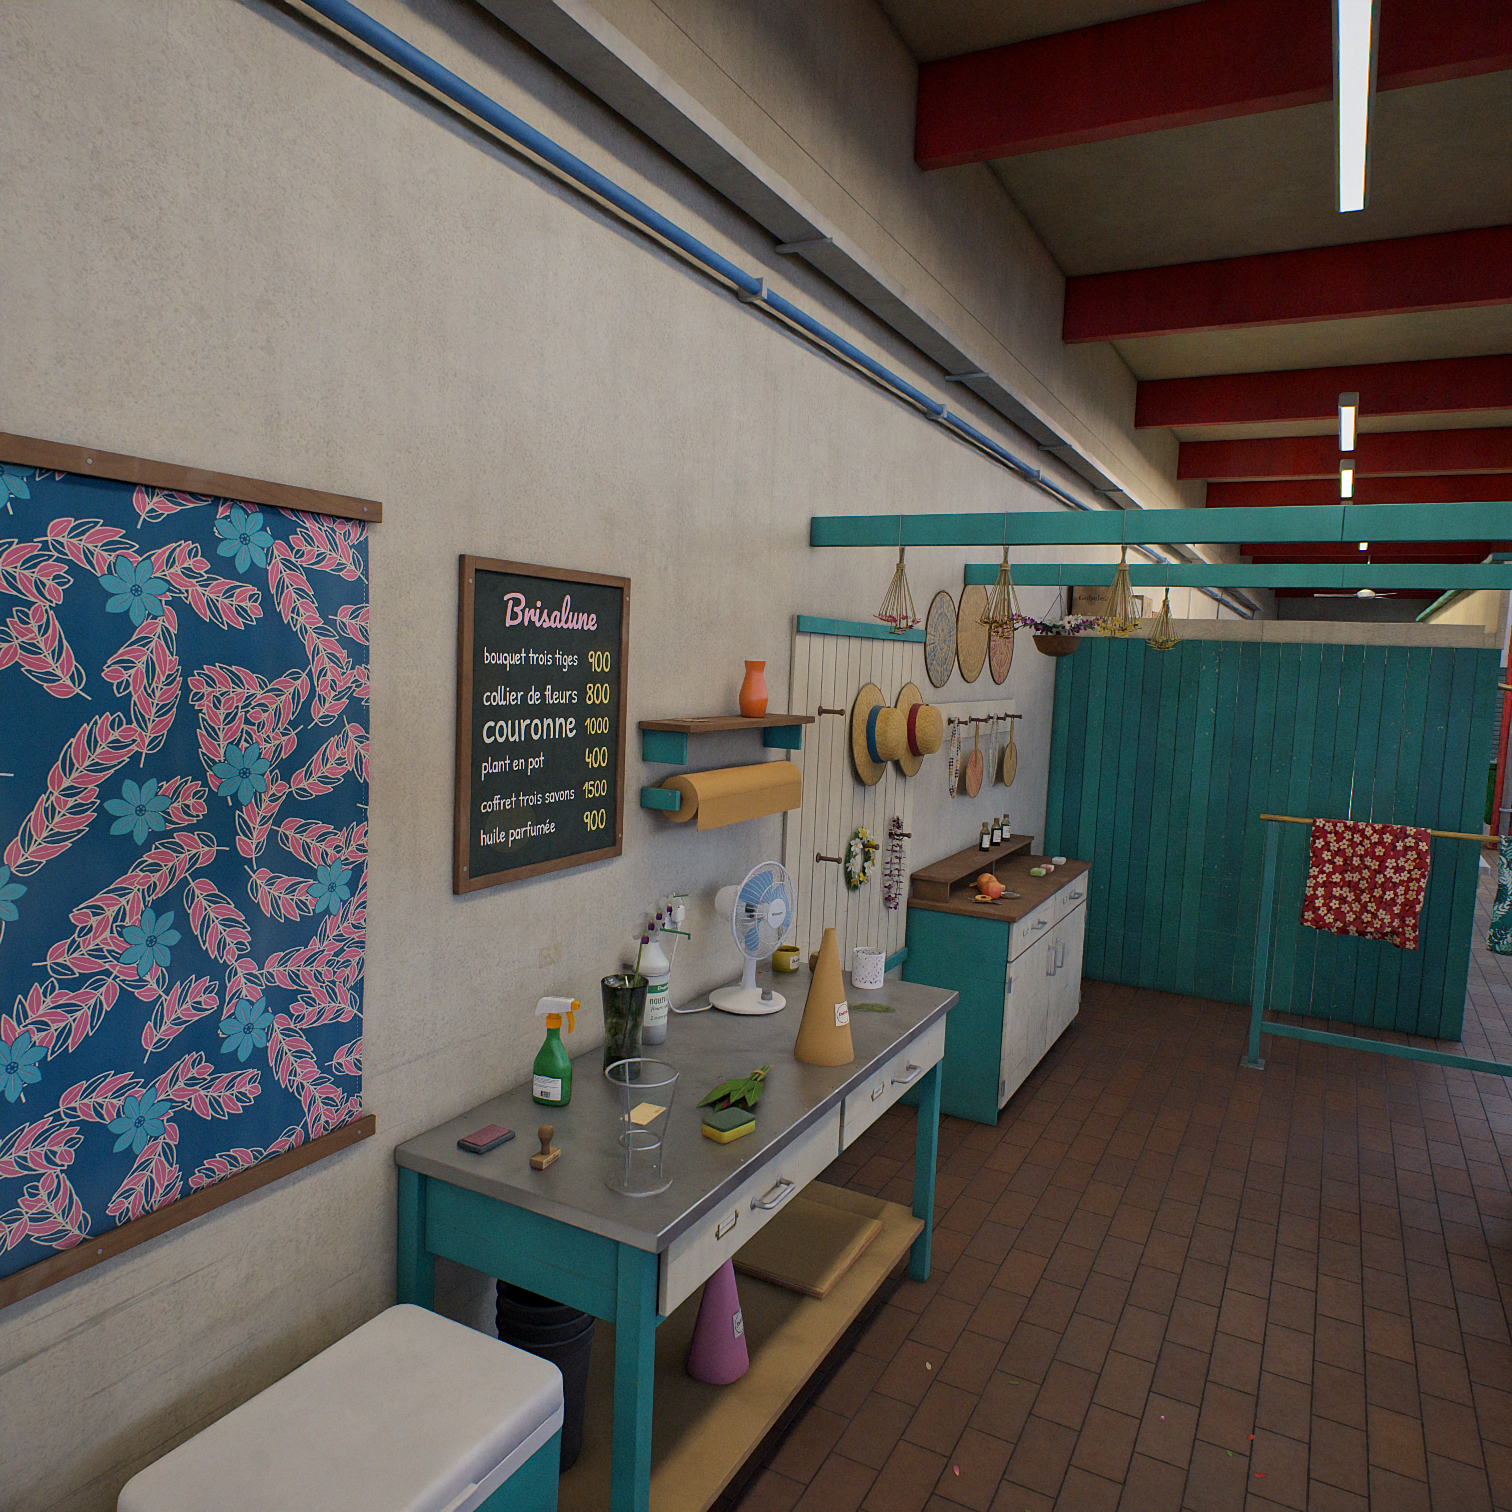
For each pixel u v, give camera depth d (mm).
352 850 1912
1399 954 5770
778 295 2995
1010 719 5649
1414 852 4854
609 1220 1843
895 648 4125
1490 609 5809
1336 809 5865
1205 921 6207
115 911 1537
